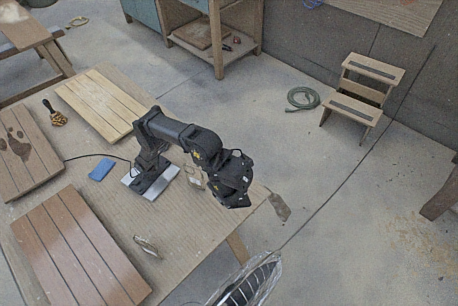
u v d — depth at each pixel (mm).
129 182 1142
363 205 1859
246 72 2796
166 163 1185
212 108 2483
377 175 2002
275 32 2712
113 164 1205
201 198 1102
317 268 1618
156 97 2596
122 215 1064
